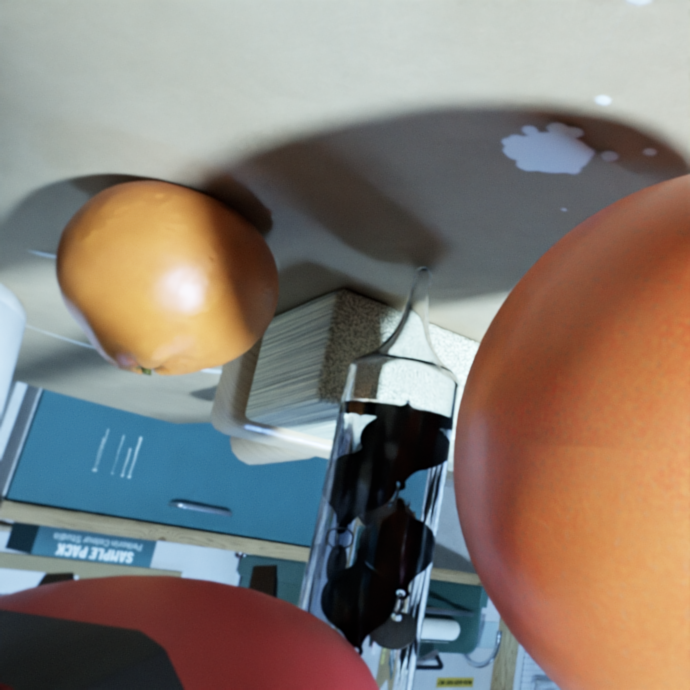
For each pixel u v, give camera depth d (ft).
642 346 0.321
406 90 0.531
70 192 0.768
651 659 0.325
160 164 0.685
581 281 0.359
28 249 0.946
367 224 0.746
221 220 0.694
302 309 0.971
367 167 0.640
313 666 0.324
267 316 0.752
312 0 0.458
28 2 0.495
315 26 0.480
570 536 0.325
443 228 0.732
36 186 0.765
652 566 0.306
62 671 0.205
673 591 0.305
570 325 0.346
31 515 4.918
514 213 0.683
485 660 10.172
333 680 0.325
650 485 0.305
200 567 7.835
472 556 0.412
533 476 0.337
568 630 0.348
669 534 0.302
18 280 1.074
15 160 0.716
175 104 0.587
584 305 0.348
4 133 0.668
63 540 5.340
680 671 0.321
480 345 0.421
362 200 0.699
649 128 0.535
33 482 5.004
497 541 0.367
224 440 6.111
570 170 0.597
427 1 0.446
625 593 0.316
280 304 1.020
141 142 0.651
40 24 0.515
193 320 0.673
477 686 10.971
